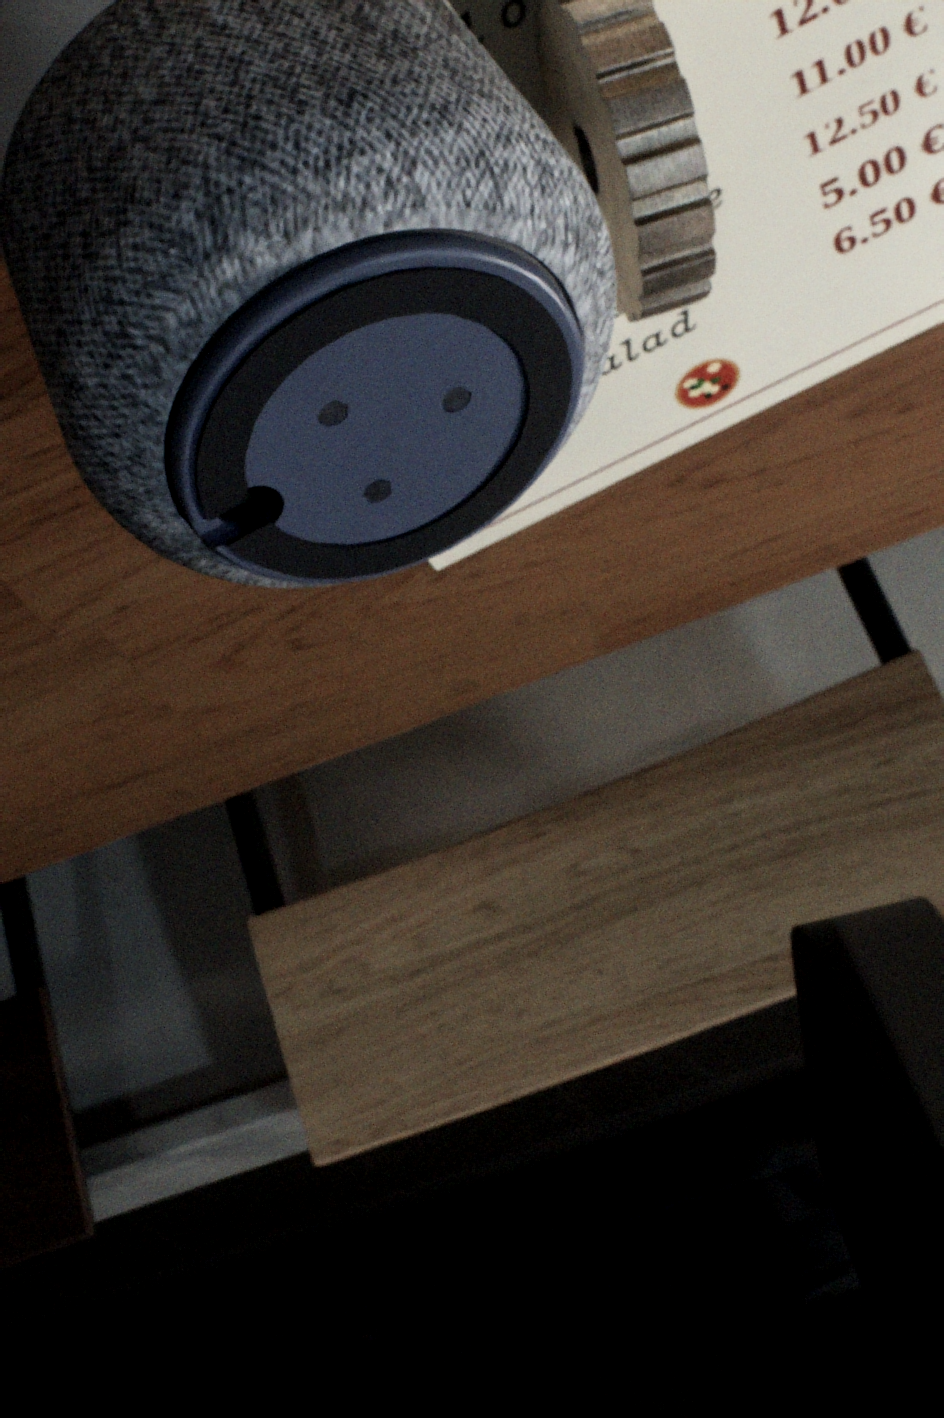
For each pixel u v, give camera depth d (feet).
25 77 0.721
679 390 1.363
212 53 0.645
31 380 1.141
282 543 0.740
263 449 0.684
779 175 1.165
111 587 1.389
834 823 2.712
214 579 1.422
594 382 0.772
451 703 1.751
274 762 1.756
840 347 1.372
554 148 0.679
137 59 0.662
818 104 1.112
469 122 0.637
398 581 1.509
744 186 1.165
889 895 2.638
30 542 1.303
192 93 0.634
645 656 3.327
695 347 1.317
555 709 3.327
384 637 1.591
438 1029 2.806
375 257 0.621
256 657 1.556
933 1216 0.173
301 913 2.934
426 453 0.734
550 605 1.626
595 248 0.704
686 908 2.765
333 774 3.410
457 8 0.959
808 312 1.317
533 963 2.812
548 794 3.228
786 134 1.130
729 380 1.370
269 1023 3.149
